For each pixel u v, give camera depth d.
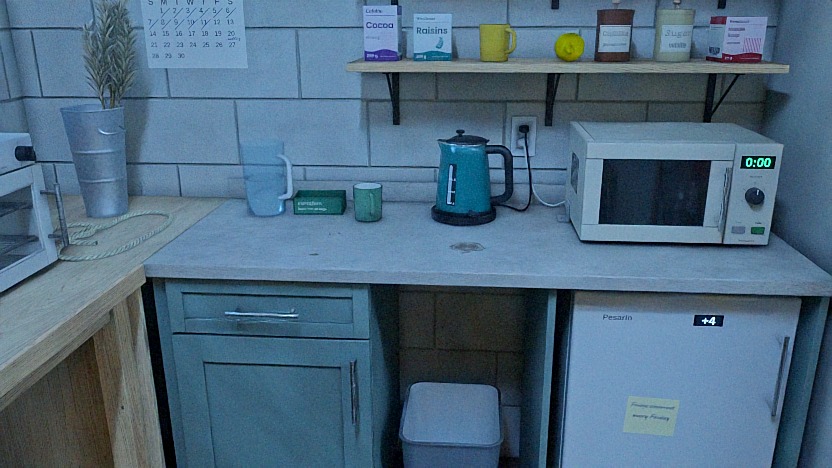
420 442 1.736
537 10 1.877
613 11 1.697
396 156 2.036
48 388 1.651
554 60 1.812
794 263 1.536
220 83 2.013
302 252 1.619
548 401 1.604
